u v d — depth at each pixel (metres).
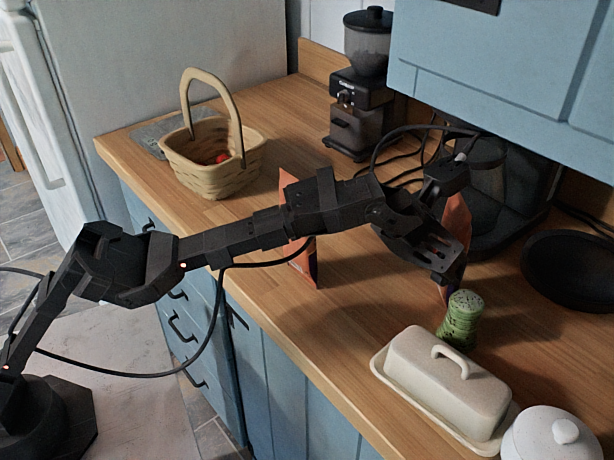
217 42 1.282
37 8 0.997
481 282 0.814
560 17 0.275
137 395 0.839
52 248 2.265
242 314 0.922
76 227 1.444
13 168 2.744
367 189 0.569
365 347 0.716
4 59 1.201
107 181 1.284
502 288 0.804
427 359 0.629
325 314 0.764
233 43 1.313
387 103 1.070
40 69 1.054
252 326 0.905
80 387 0.841
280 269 0.840
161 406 0.823
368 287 0.807
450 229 0.675
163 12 1.157
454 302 0.675
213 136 1.089
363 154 1.086
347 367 0.691
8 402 0.703
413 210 0.593
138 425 0.797
